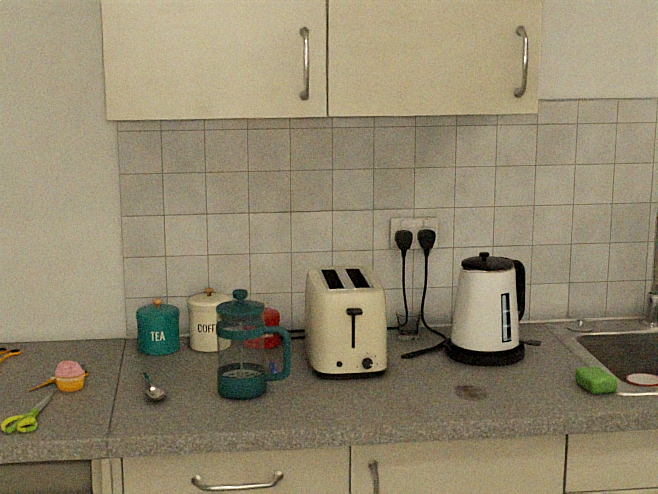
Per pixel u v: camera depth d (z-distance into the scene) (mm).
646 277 2725
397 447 2130
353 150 2560
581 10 2560
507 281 2388
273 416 2115
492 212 2637
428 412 2134
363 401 2191
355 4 2174
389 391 2246
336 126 2542
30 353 2487
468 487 2169
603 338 2622
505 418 2103
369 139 2559
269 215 2570
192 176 2527
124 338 2593
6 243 2518
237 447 2046
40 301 2558
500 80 2245
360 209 2594
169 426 2067
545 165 2626
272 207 2567
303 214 2580
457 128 2579
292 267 2606
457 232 2637
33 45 2426
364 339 2296
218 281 2591
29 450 1997
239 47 2165
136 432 2039
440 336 2604
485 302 2382
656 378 2543
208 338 2486
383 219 2607
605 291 2720
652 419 2140
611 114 2618
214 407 2161
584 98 2609
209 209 2550
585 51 2584
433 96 2235
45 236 2525
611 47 2589
